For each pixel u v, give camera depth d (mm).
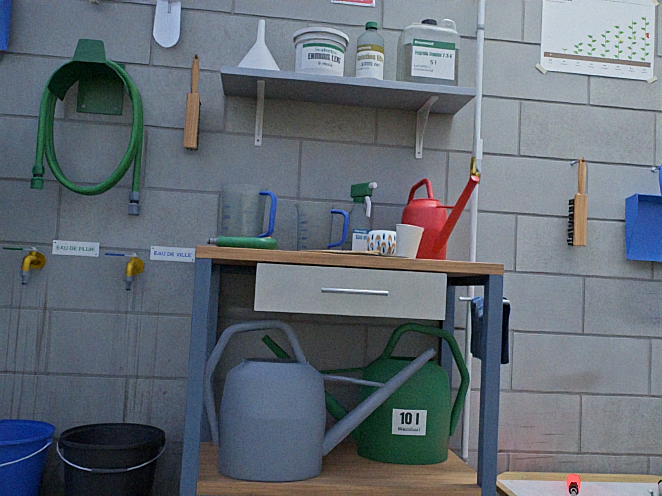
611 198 2233
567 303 2191
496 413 1659
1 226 1994
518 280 2176
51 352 1989
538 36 2238
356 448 1990
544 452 2153
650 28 2287
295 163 2113
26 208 2006
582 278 2206
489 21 2221
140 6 2088
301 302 1622
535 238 2192
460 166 2177
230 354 2051
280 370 1640
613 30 2269
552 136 2222
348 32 2160
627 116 2259
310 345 2082
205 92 2093
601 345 2196
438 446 1860
